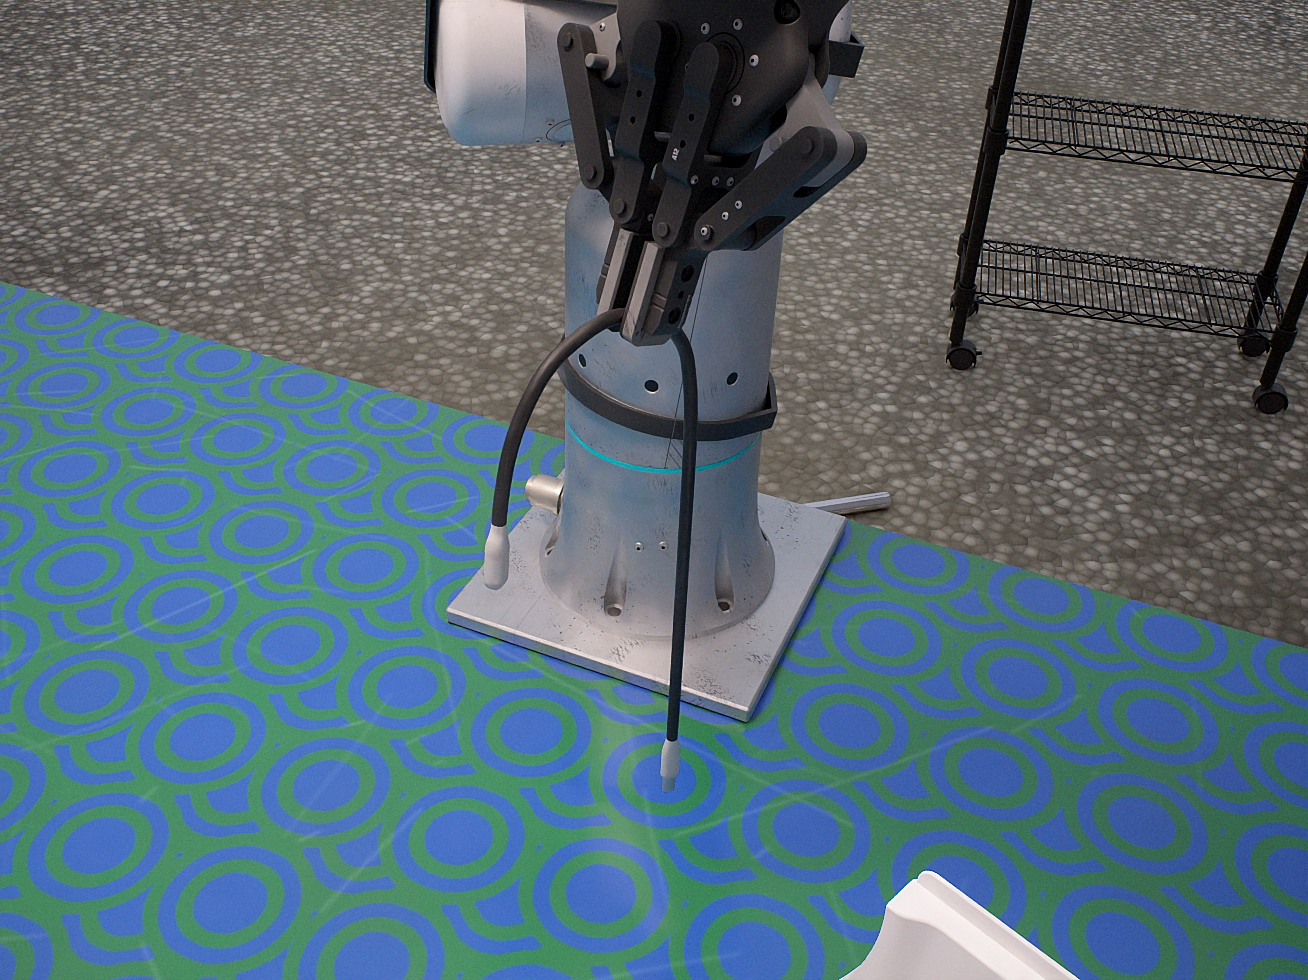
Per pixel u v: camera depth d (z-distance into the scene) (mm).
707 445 763
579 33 461
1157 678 833
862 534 940
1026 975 443
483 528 930
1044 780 762
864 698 809
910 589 894
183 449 994
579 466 800
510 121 633
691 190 436
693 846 715
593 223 703
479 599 852
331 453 997
